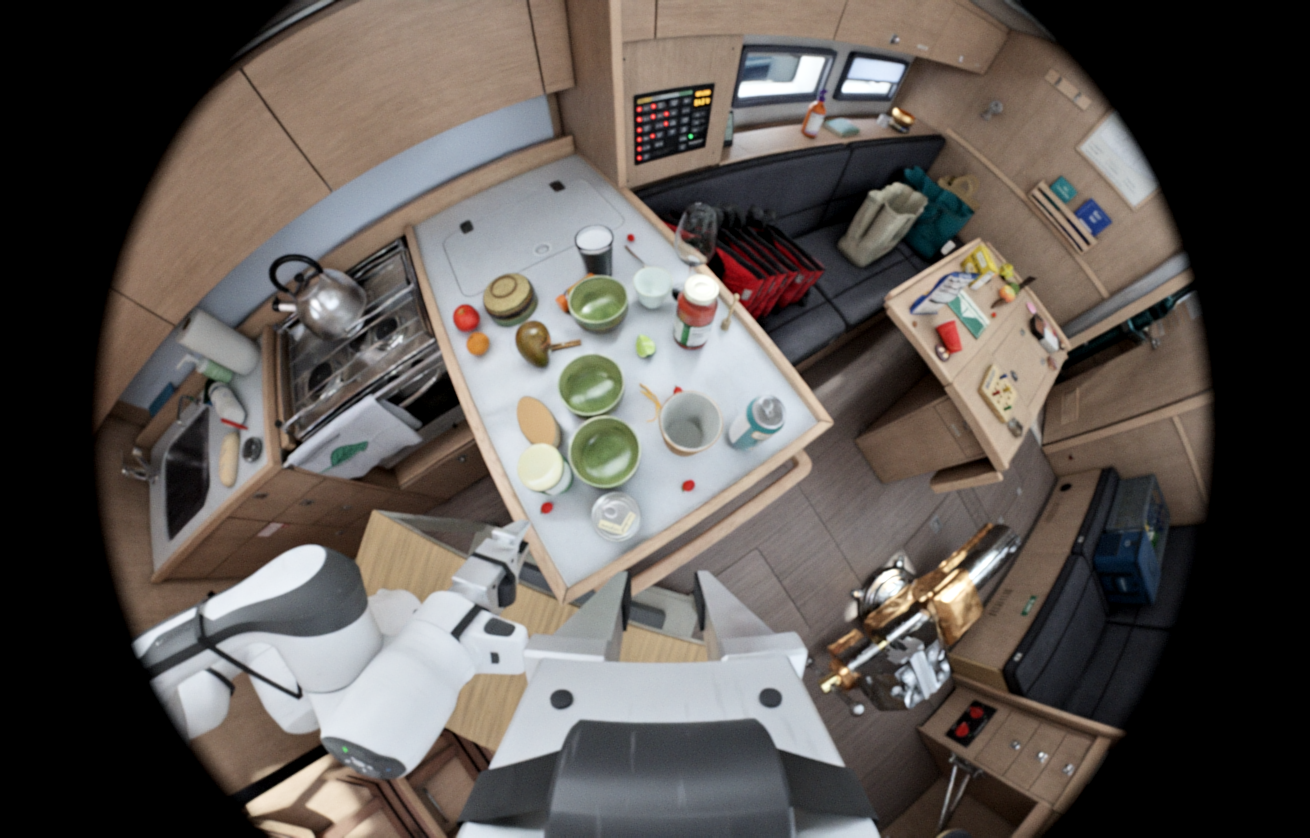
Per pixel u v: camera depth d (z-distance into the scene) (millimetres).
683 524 564
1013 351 967
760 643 96
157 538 473
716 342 693
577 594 523
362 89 393
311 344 731
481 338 635
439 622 260
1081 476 1343
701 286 542
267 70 241
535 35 487
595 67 541
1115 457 1115
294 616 160
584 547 566
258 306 680
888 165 1237
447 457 1135
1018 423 838
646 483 603
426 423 961
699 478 608
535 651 93
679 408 584
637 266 750
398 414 764
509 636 283
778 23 511
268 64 234
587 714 65
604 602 136
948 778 980
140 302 311
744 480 589
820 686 1027
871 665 901
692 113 707
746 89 1110
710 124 767
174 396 549
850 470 1542
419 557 665
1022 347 979
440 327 668
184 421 593
